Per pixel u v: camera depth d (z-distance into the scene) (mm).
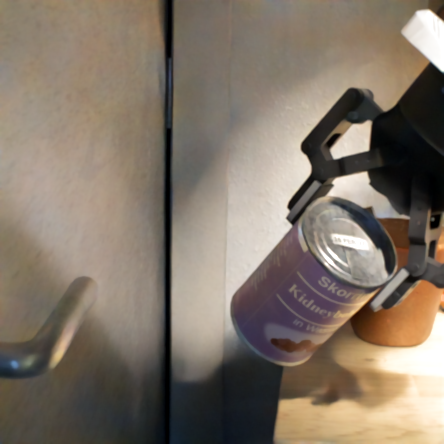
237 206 1244
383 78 1186
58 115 659
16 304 572
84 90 737
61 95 665
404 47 1174
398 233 883
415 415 735
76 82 709
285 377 806
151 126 1096
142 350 1090
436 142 578
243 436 1321
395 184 621
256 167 1229
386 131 621
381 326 870
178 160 1221
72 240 717
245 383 1301
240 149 1226
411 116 588
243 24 1188
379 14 1167
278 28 1184
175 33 1183
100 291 833
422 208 607
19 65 558
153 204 1137
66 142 686
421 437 697
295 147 1218
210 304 1262
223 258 1245
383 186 626
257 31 1188
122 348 955
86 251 769
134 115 976
